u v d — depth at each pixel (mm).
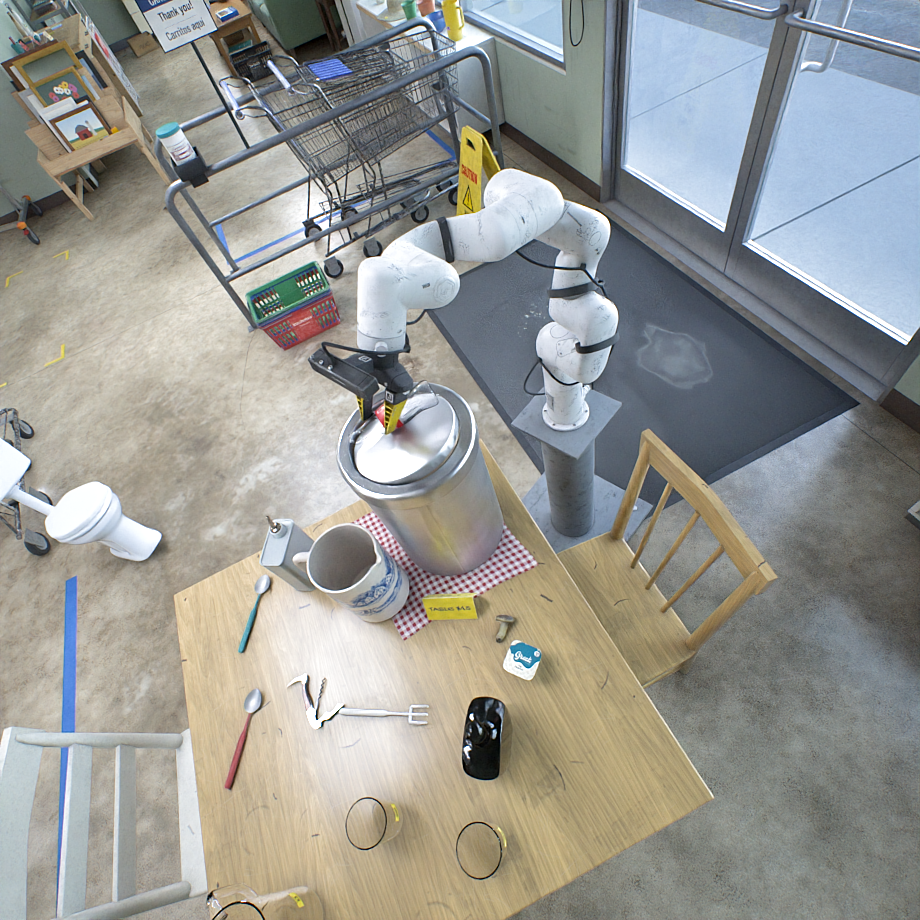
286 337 2875
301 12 5275
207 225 3236
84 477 2744
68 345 3499
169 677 2010
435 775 972
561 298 1088
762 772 1456
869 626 1591
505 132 3721
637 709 959
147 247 4024
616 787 901
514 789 933
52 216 4777
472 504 986
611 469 2076
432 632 1123
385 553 1064
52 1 5497
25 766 1058
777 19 1724
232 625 1237
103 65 5360
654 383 2257
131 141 4245
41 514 2663
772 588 1710
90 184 4875
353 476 904
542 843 882
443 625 1126
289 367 2859
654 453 1109
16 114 4340
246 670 1168
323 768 1021
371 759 1011
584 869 851
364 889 901
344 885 910
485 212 819
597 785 909
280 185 4095
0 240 4735
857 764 1422
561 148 3155
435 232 845
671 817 863
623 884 1392
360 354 855
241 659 1185
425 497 868
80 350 3432
